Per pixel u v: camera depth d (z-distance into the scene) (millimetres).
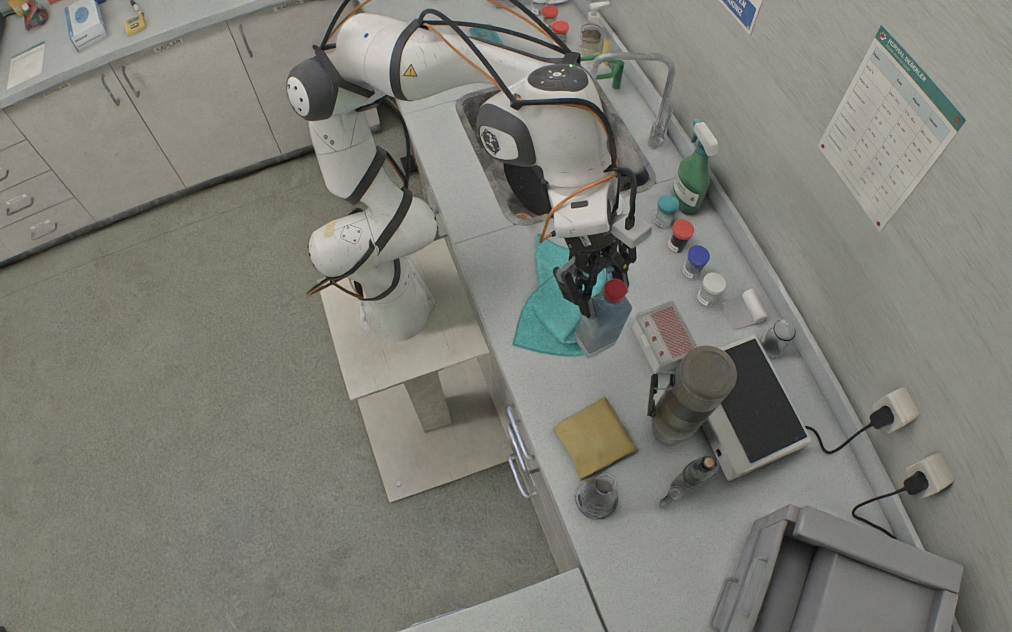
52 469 2132
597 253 866
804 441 1229
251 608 1946
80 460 2153
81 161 2221
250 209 2658
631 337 1399
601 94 1723
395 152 2788
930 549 1120
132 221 2642
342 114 1073
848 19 931
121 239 2599
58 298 2467
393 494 2118
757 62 1217
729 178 1488
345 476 2156
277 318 2424
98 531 2036
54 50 1898
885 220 1021
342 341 1518
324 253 1189
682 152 1612
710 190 1542
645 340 1331
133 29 1896
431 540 2063
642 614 1143
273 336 2390
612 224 784
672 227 1447
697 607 1146
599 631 1130
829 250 1207
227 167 2594
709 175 1526
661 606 1149
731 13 1230
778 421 1243
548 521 1754
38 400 2256
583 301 894
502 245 1503
